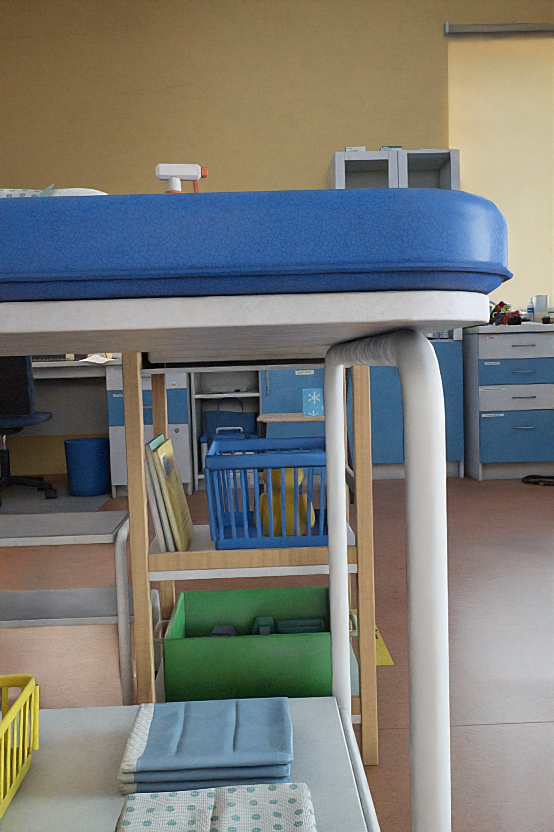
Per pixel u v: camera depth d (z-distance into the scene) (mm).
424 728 497
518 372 4186
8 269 421
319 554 1282
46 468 4725
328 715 1036
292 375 4154
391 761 1319
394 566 2555
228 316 438
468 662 1735
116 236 421
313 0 4568
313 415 3382
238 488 4246
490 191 4666
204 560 1277
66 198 427
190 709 981
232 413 4538
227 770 856
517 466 4288
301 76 4598
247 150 4621
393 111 4629
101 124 4584
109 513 1459
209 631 1612
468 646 1830
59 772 911
